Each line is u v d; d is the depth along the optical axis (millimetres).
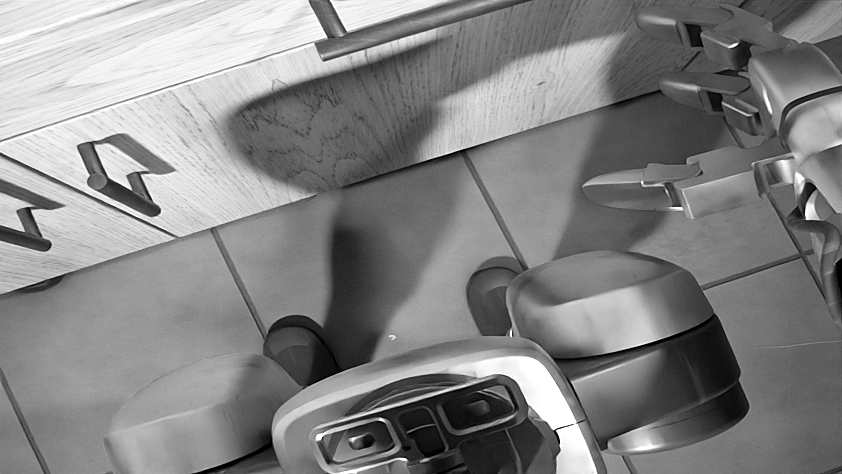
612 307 540
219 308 1242
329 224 1257
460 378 471
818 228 430
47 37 420
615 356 529
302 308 1242
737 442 1218
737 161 494
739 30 527
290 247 1253
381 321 1240
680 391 526
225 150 760
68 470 1212
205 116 657
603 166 1268
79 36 430
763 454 1216
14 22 411
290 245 1253
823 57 490
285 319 1240
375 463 408
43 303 1242
